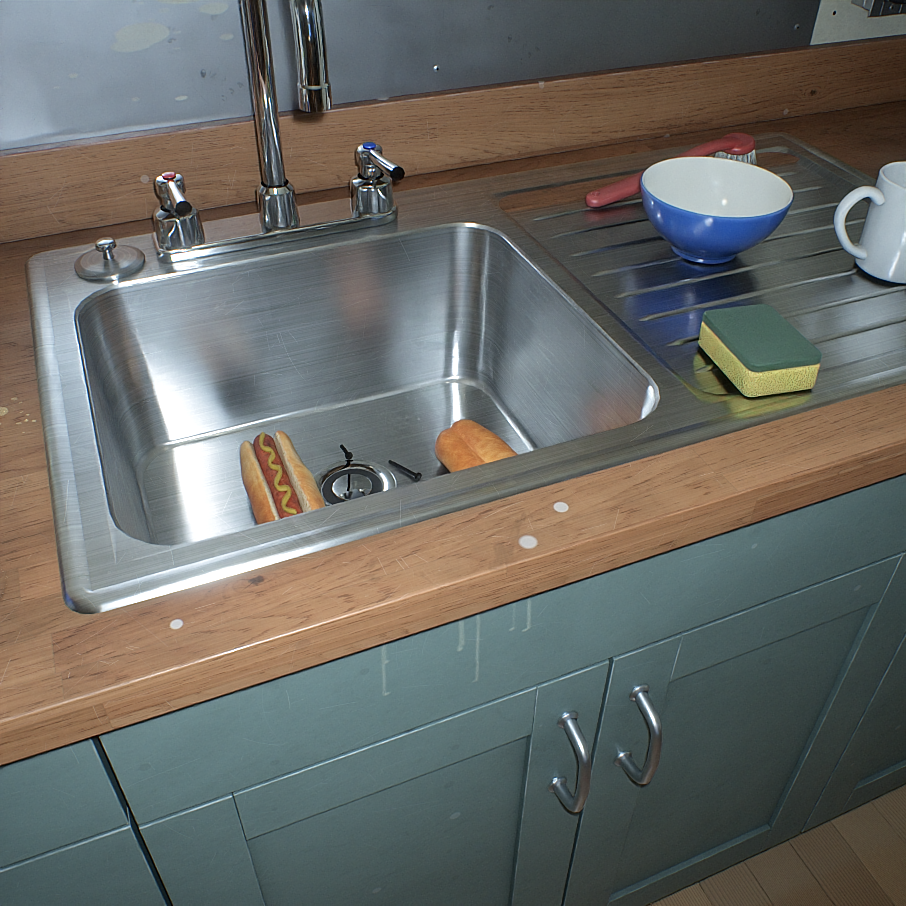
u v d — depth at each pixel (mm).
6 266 892
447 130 1050
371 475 943
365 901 886
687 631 800
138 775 617
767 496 660
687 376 762
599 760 882
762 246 947
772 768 1105
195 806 668
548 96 1074
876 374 756
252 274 909
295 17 645
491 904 1015
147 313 888
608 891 1115
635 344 788
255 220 937
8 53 843
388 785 754
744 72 1162
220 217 979
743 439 691
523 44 1040
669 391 735
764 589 806
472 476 652
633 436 689
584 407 860
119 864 671
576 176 1066
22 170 895
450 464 911
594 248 933
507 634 688
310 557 592
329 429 1002
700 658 837
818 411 720
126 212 961
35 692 509
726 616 813
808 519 763
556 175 1068
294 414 1019
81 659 527
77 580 569
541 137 1104
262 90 843
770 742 1051
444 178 1064
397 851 848
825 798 1233
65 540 596
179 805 656
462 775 809
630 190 1015
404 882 894
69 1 838
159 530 878
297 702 637
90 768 593
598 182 1059
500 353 1014
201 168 964
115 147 917
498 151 1092
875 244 876
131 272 874
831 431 700
